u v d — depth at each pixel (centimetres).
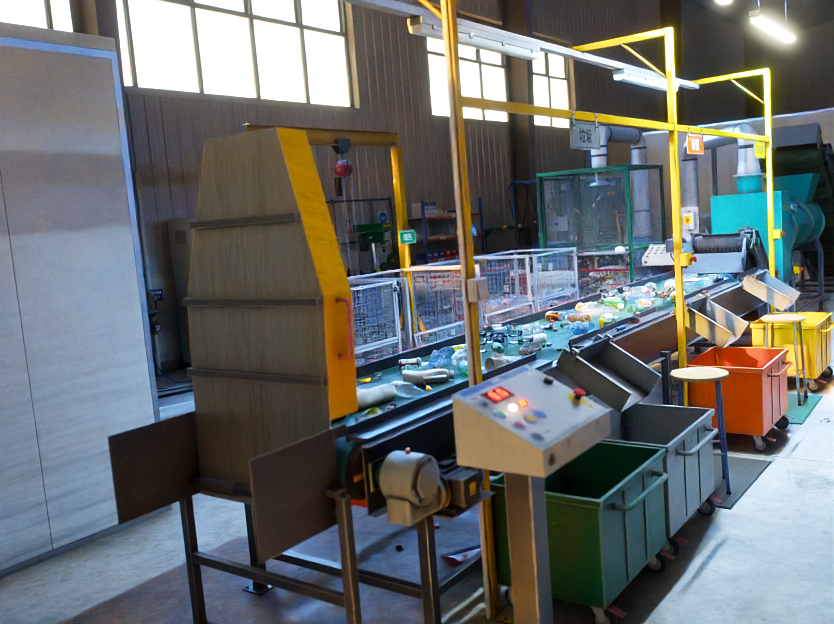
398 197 1003.0
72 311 433.5
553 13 1807.7
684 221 913.8
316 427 284.1
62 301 428.9
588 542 300.3
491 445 247.2
